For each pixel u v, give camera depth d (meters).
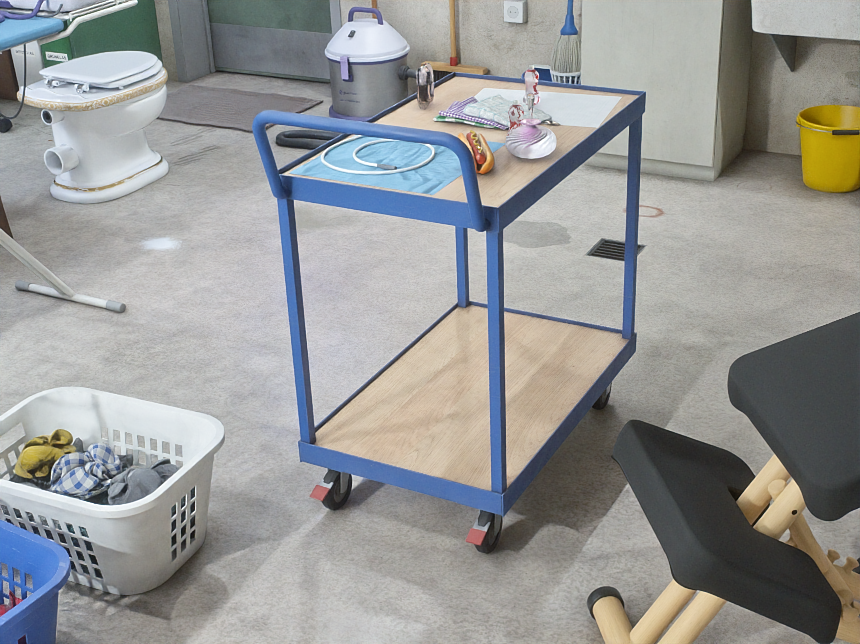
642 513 2.799
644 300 3.775
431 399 2.940
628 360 3.165
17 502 2.569
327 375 3.430
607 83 4.649
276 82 6.117
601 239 4.210
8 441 3.182
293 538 2.765
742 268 3.956
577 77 5.123
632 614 2.495
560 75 4.996
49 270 4.152
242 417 3.245
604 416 3.180
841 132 4.344
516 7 5.136
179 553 2.660
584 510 2.818
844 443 1.975
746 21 4.648
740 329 3.581
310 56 6.024
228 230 4.409
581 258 4.074
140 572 2.574
